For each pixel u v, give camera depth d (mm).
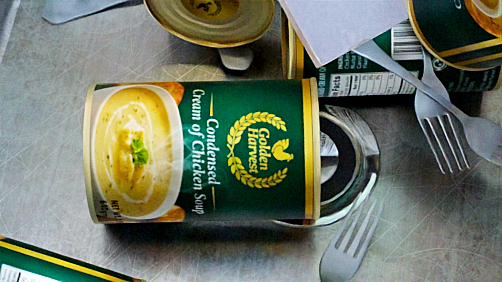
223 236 678
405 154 705
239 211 640
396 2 648
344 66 670
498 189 694
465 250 675
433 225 682
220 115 627
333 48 638
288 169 623
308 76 673
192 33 725
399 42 665
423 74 664
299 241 676
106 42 743
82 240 675
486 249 675
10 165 699
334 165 698
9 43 742
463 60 635
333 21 639
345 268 666
